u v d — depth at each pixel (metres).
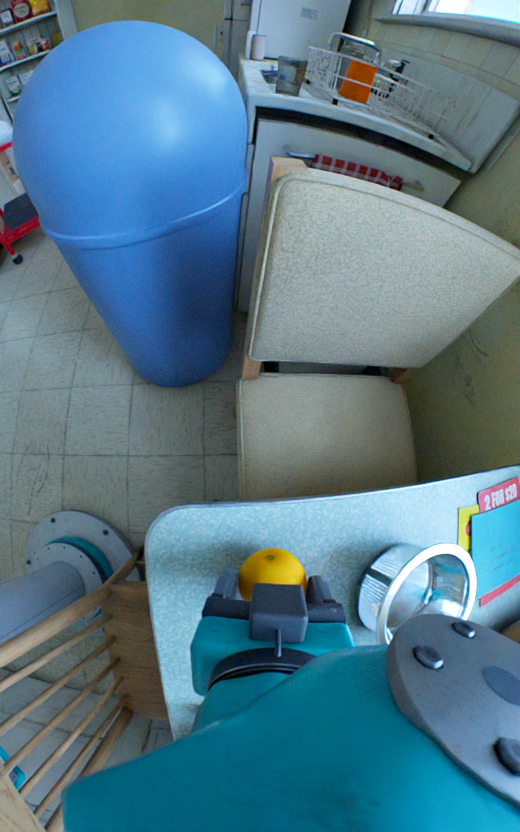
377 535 0.274
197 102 0.198
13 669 0.637
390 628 0.245
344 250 0.263
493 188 0.343
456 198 0.464
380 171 0.404
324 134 0.362
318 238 0.250
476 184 0.383
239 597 0.244
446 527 0.284
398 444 0.589
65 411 0.989
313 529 0.269
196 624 0.231
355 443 0.587
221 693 0.079
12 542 0.817
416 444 0.817
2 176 0.869
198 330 0.737
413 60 0.298
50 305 1.103
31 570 0.766
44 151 0.183
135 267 0.430
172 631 0.225
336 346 0.454
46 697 0.206
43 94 0.123
